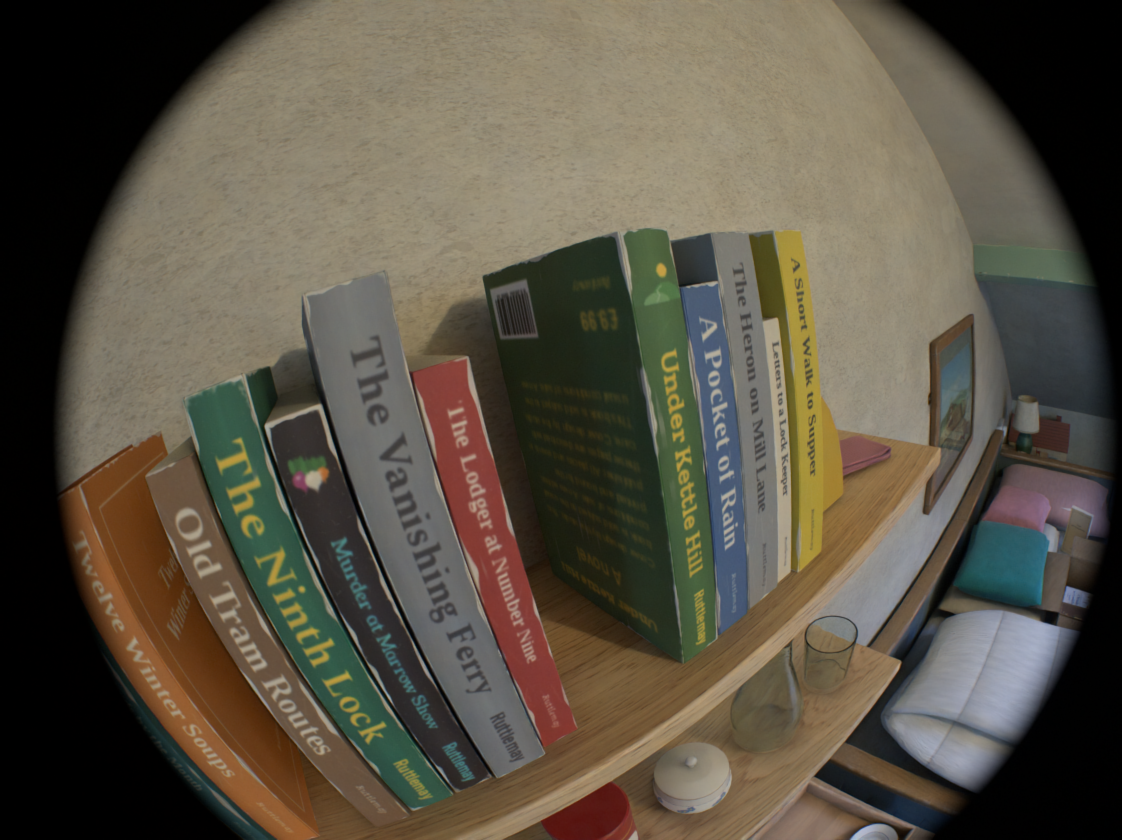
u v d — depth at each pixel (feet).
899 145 2.615
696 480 0.787
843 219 2.079
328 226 0.918
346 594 0.503
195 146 0.660
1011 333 5.611
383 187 0.970
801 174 1.836
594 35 1.178
